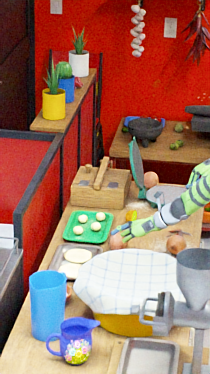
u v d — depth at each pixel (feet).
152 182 12.798
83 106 14.654
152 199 12.348
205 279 8.109
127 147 16.853
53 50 18.030
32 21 17.840
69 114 13.381
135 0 17.383
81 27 17.755
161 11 17.396
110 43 17.801
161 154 16.603
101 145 18.049
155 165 18.716
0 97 16.063
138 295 9.456
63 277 9.346
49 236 12.595
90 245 11.194
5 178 13.196
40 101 18.512
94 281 9.616
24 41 17.407
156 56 17.772
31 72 18.275
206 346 14.374
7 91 16.535
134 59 17.862
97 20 17.651
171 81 17.934
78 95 14.186
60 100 13.062
